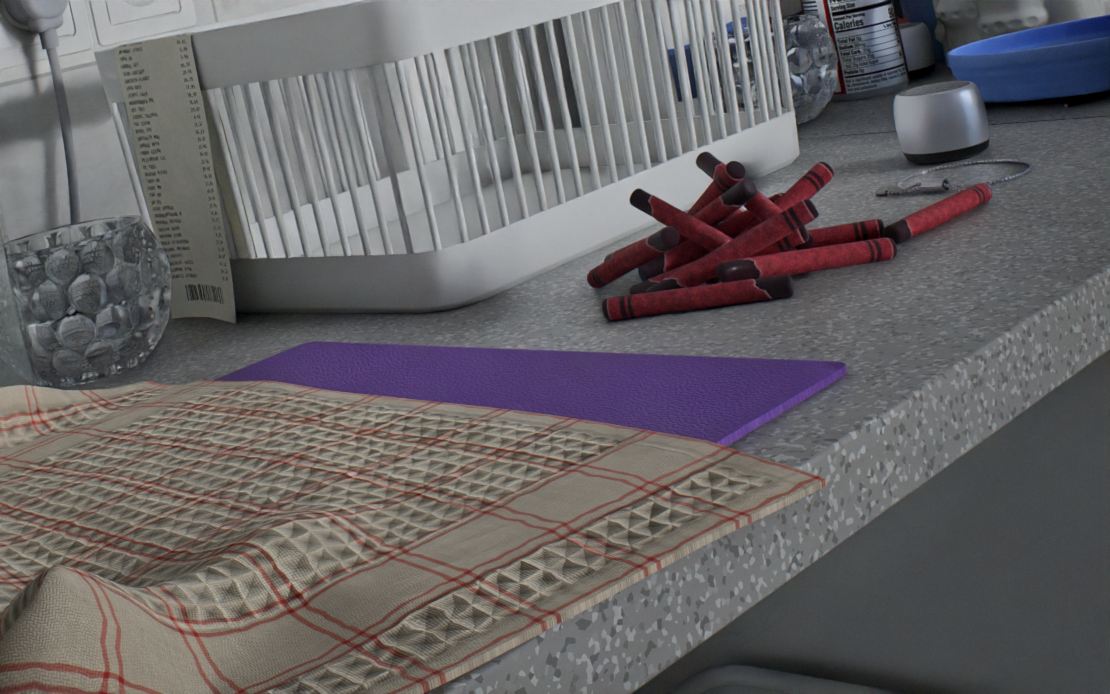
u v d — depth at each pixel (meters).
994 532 1.092
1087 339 0.655
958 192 0.826
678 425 0.578
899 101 0.973
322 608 0.478
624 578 0.460
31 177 1.064
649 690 1.333
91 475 0.651
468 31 0.860
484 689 0.425
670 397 0.613
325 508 0.546
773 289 0.731
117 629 0.431
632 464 0.540
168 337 0.931
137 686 0.422
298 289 0.914
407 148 1.280
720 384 0.616
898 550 1.146
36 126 1.071
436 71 1.205
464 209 1.130
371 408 0.674
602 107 0.931
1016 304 0.650
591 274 0.824
